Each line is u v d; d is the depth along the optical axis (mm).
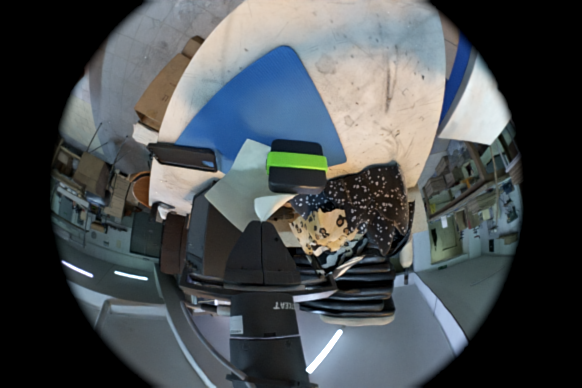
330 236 316
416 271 2785
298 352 56
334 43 84
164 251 769
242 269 110
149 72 447
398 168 251
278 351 52
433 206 3663
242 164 270
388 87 118
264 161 275
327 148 243
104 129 639
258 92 143
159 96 413
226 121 182
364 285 477
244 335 60
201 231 321
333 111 171
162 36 257
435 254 3297
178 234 905
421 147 207
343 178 361
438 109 113
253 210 219
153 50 312
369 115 168
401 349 620
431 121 140
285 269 127
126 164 1432
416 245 3092
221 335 1394
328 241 329
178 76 443
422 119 145
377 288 414
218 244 311
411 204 296
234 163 266
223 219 341
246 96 147
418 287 2182
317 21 64
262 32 76
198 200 408
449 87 85
